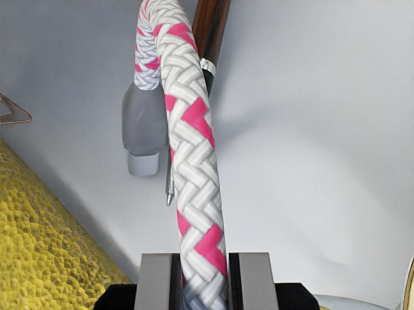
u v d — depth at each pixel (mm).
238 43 274
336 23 282
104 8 275
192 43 132
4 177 220
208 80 255
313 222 249
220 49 264
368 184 256
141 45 192
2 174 220
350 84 272
